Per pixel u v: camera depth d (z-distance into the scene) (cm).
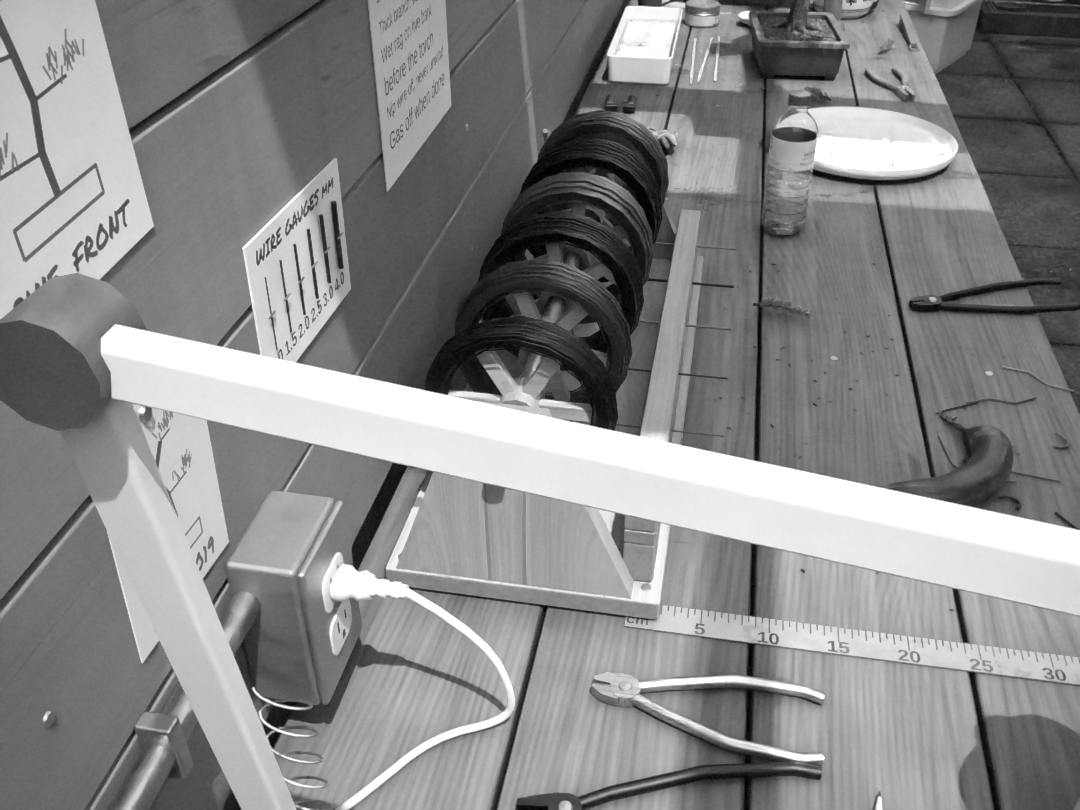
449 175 100.7
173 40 49.0
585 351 72.5
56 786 45.5
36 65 39.3
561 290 78.7
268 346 62.8
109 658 48.9
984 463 87.0
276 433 24.7
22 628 42.1
